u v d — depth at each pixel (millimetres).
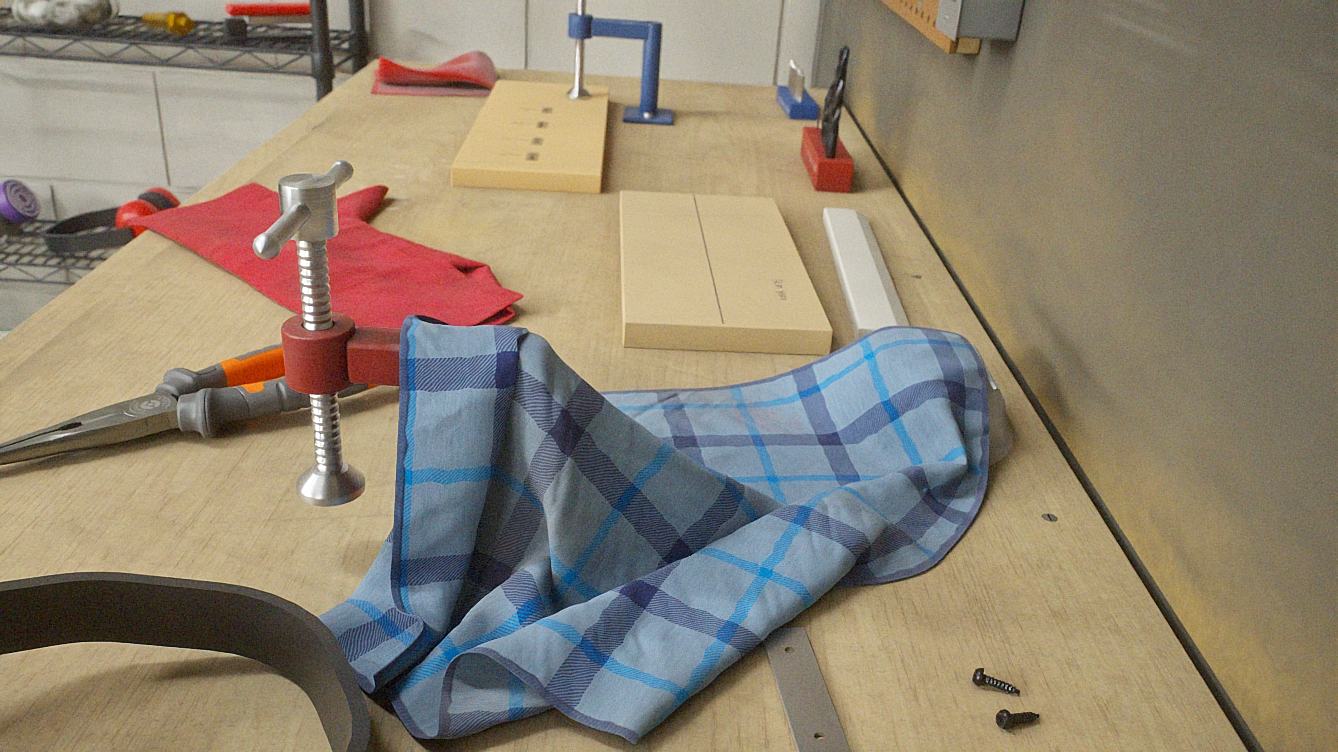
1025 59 772
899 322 786
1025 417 686
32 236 1910
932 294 868
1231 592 467
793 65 1433
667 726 428
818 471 607
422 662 433
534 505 485
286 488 561
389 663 421
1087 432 627
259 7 1607
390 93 1370
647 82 1316
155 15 1643
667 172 1133
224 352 695
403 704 421
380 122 1242
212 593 430
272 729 414
